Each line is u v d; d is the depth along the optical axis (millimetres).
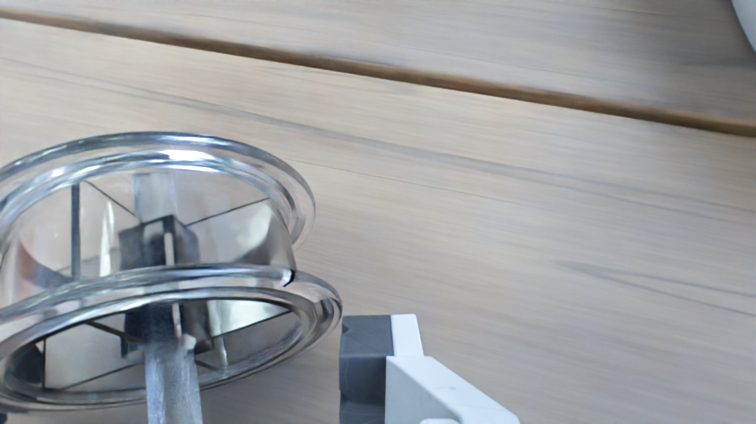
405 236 134
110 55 176
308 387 118
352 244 134
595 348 116
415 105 154
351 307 126
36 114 167
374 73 167
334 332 124
